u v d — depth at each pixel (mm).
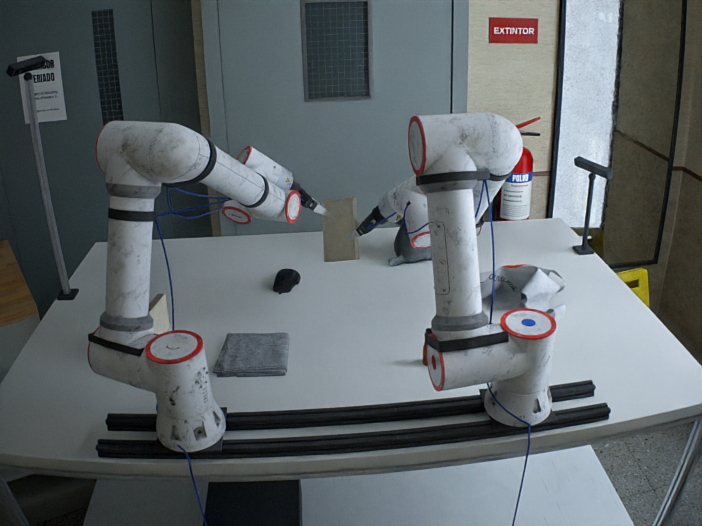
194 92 2461
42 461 1135
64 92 2399
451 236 1148
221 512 1677
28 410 1276
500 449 1222
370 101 2404
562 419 1227
